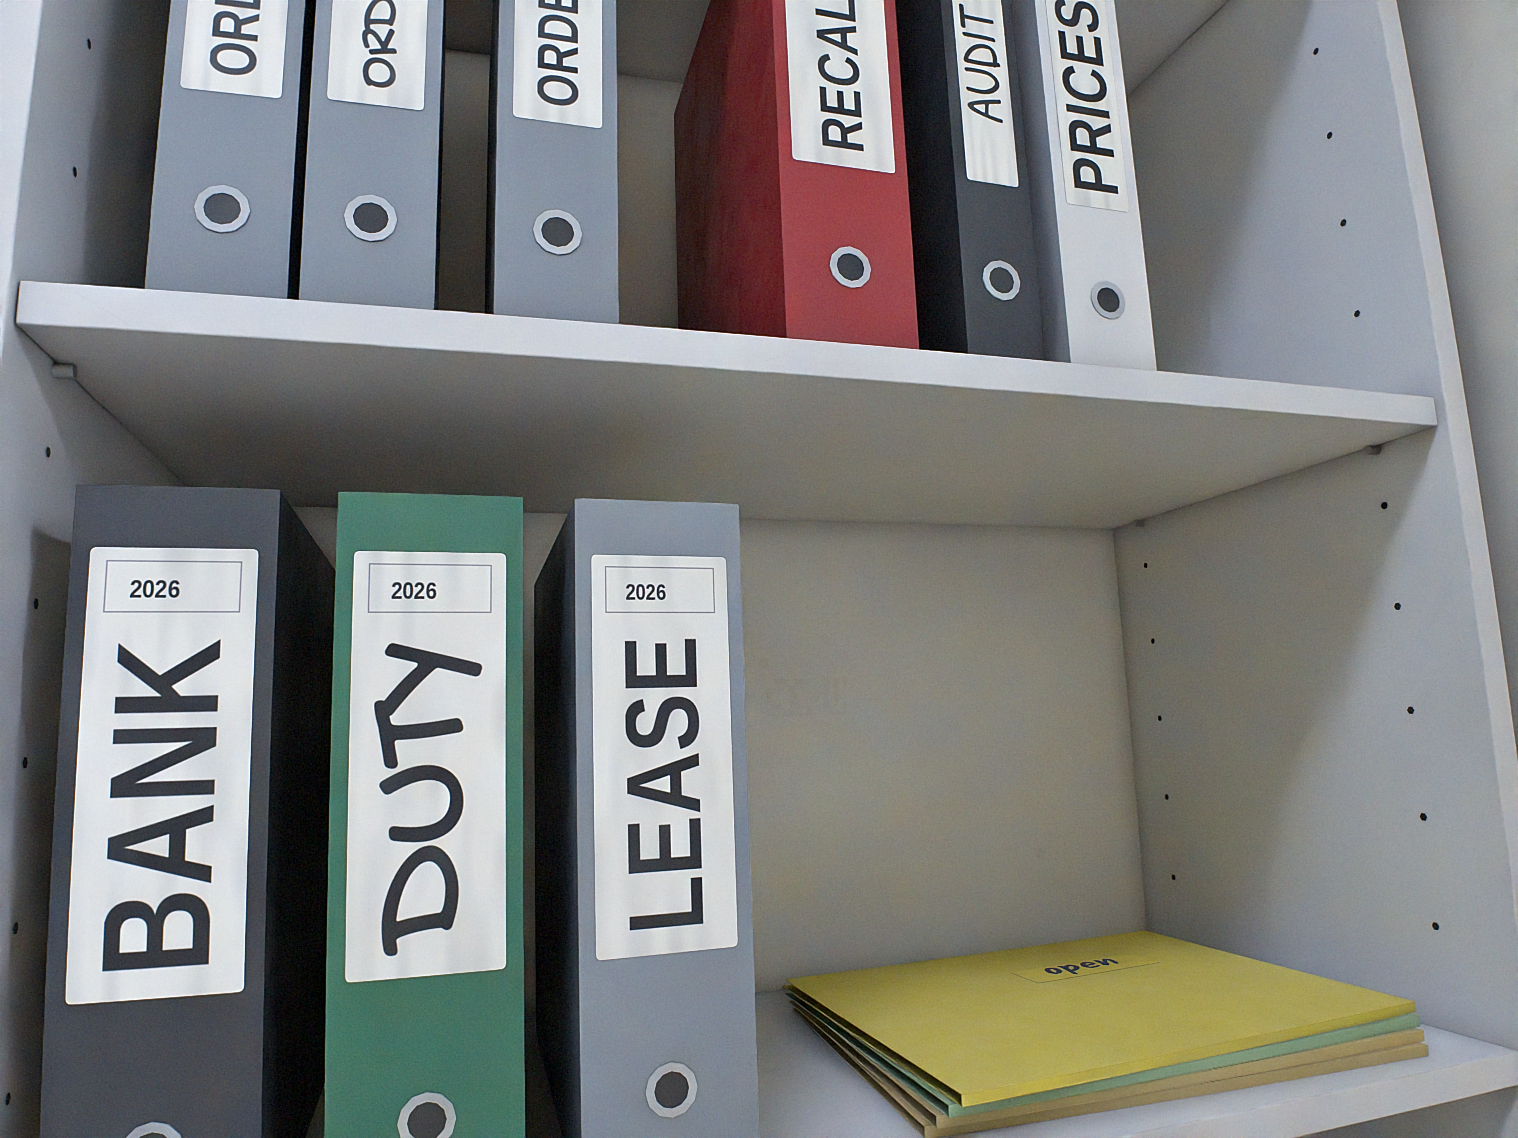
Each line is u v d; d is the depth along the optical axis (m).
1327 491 0.655
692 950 0.418
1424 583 0.586
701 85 0.668
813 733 0.766
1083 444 0.595
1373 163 0.620
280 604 0.404
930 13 0.541
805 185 0.491
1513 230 0.570
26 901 0.386
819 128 0.499
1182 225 0.791
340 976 0.378
